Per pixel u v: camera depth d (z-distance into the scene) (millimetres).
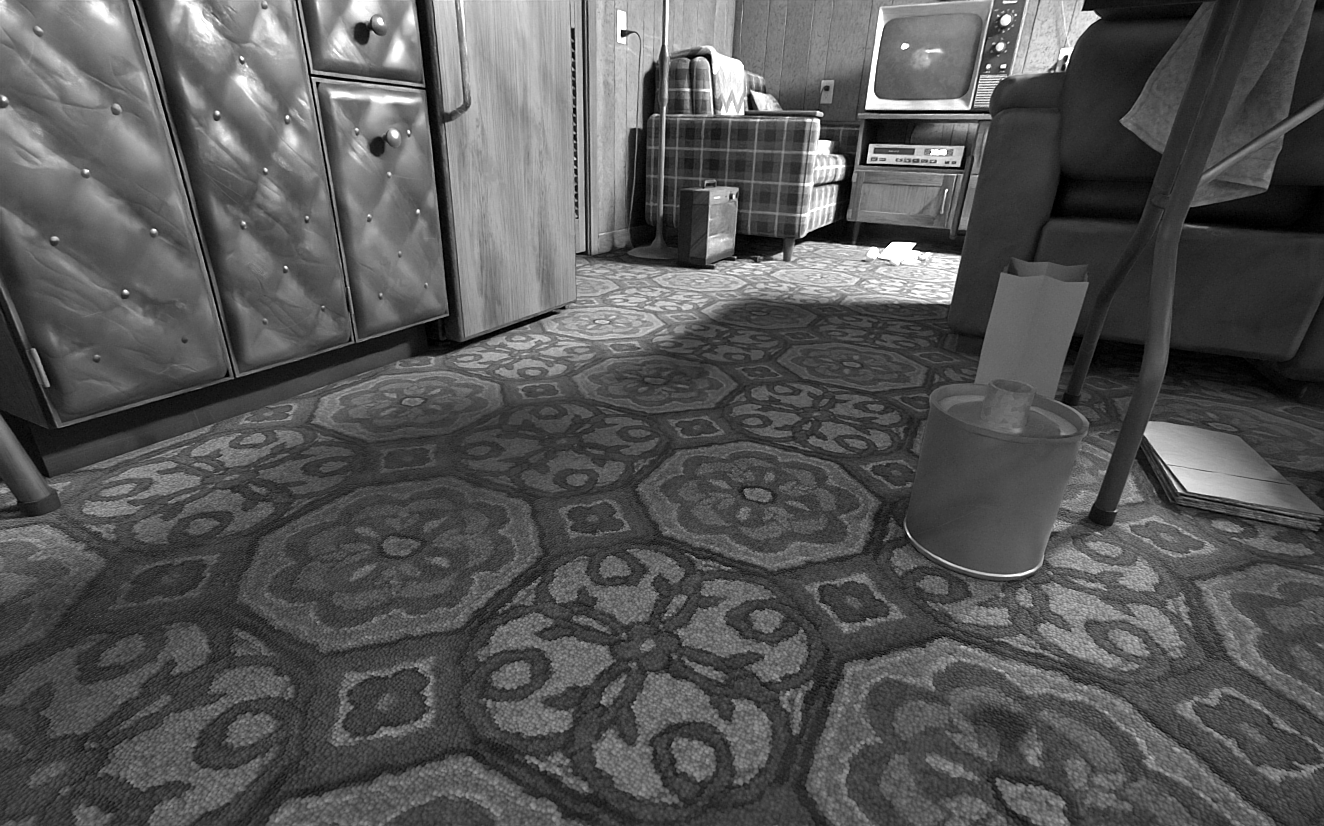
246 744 519
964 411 766
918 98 2913
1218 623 684
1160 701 584
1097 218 1442
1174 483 928
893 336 1702
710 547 789
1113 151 1263
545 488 912
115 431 958
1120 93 1213
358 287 1173
